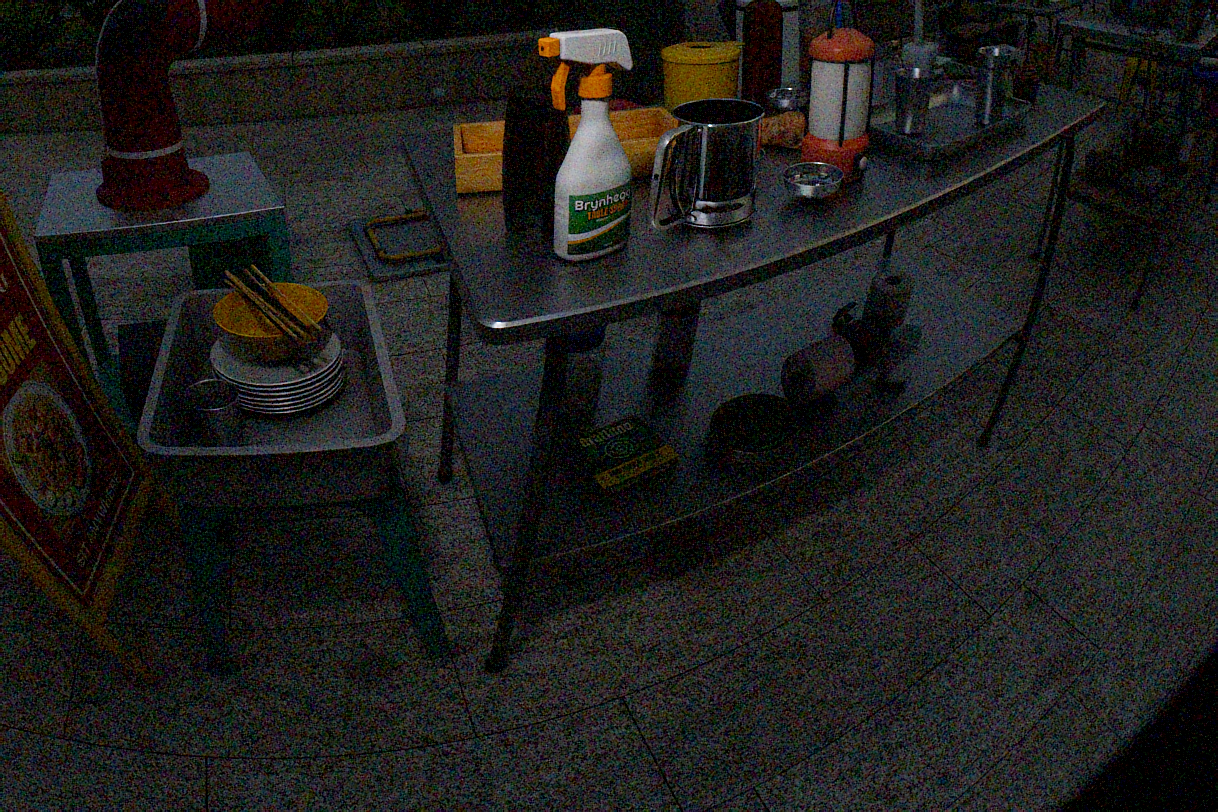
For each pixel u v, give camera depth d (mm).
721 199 619
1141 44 817
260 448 610
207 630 654
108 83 1114
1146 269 682
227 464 614
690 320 979
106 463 886
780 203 665
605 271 601
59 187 1233
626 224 637
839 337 829
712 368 993
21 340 841
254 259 1428
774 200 677
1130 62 1698
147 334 1286
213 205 1135
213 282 1976
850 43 661
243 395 805
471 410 1018
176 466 610
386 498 688
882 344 875
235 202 1146
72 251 1018
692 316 979
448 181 903
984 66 699
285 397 801
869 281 1097
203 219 1081
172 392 761
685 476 740
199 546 661
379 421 743
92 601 636
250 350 838
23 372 808
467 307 600
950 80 887
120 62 1094
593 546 649
